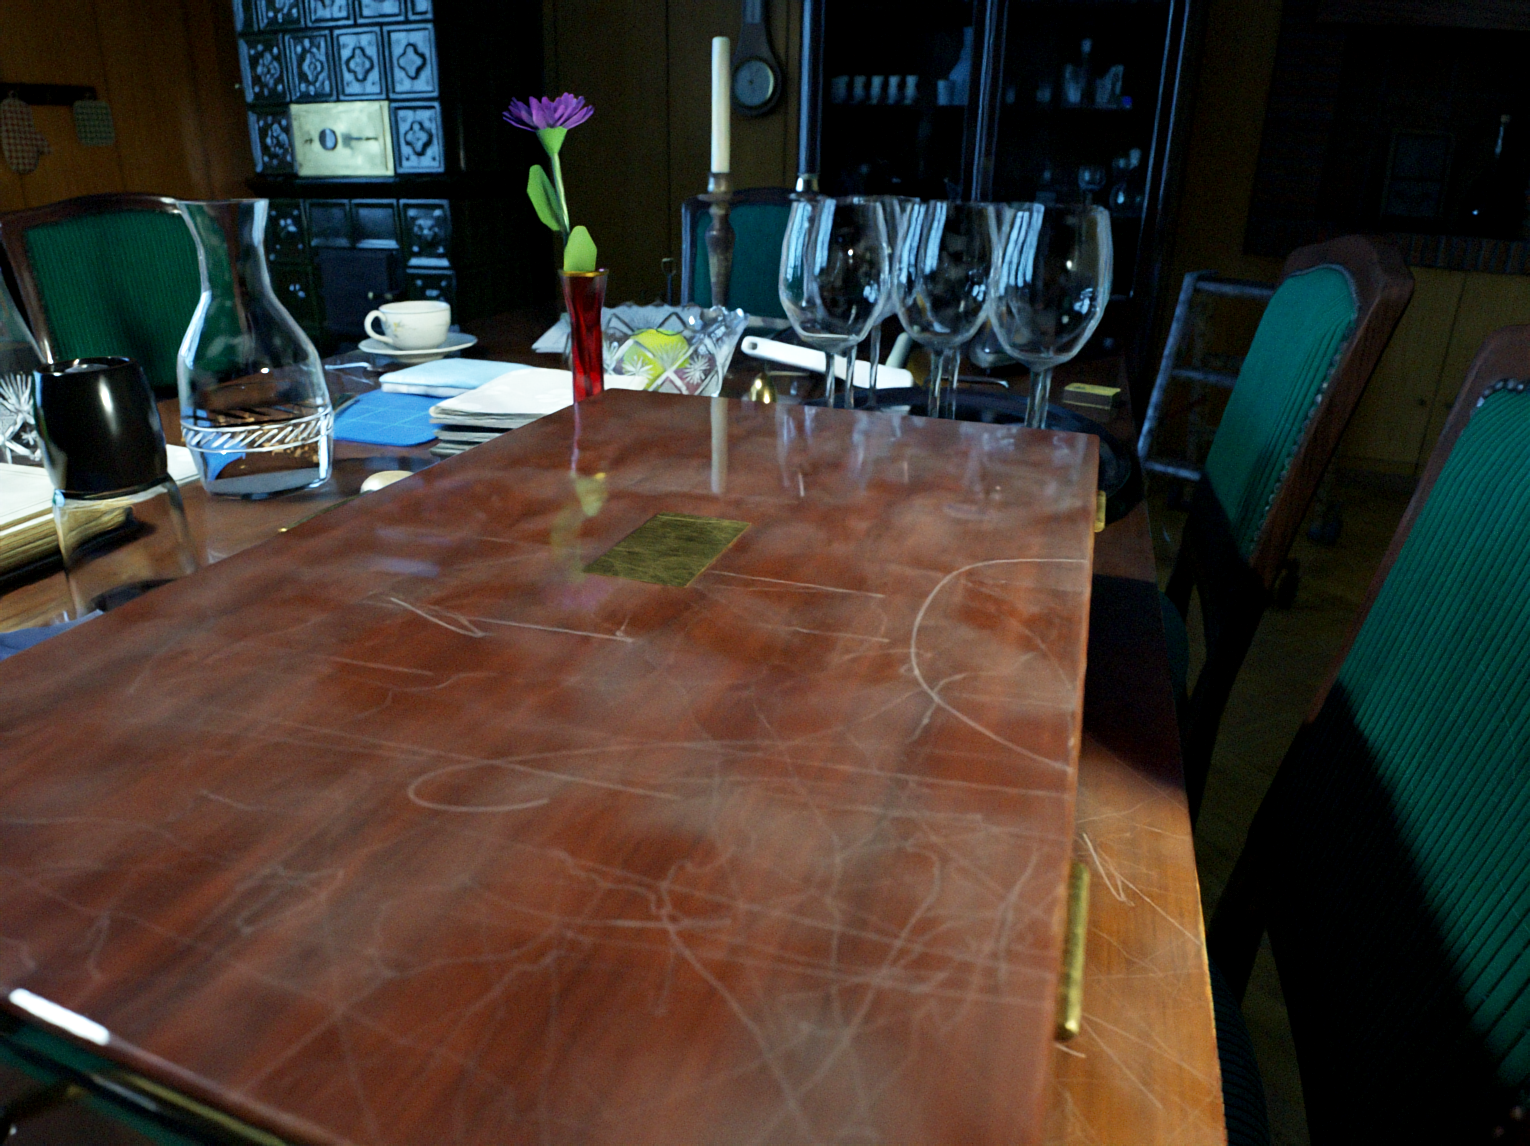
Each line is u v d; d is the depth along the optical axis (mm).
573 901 194
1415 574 543
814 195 1234
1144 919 333
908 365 1255
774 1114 150
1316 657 2181
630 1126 148
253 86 3488
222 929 184
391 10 3217
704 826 218
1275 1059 1171
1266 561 939
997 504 428
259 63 3439
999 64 2898
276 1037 161
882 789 232
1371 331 822
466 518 400
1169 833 378
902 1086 155
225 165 4421
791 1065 159
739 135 3660
